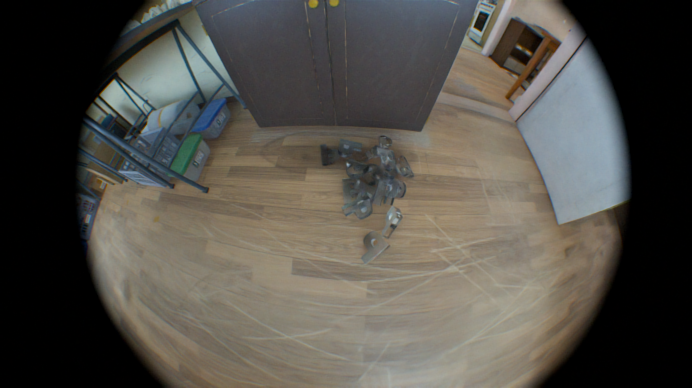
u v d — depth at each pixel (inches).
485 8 58.24
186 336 13.84
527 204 26.04
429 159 30.31
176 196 25.93
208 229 23.42
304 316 18.68
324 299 19.95
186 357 11.69
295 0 10.71
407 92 22.30
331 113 27.69
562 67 16.60
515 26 41.52
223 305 18.02
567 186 21.06
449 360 14.73
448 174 28.93
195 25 16.76
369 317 18.86
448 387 12.21
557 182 24.12
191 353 12.44
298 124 30.36
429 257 22.54
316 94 23.66
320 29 14.34
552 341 11.22
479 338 15.78
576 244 20.24
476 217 25.16
